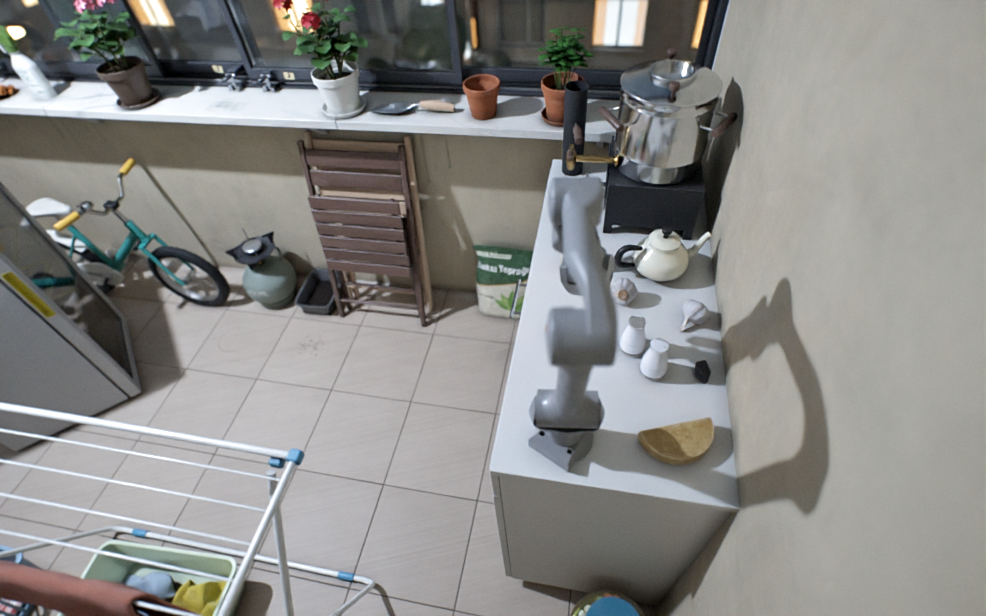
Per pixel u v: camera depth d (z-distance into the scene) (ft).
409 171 6.244
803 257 2.386
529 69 5.470
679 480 3.013
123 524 5.796
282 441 6.378
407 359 7.098
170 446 6.419
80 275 6.965
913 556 1.439
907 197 1.636
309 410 6.649
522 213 6.563
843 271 1.997
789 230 2.590
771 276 2.780
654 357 3.326
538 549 4.212
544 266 4.236
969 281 1.336
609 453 3.149
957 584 1.275
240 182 7.069
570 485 3.064
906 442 1.517
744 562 2.726
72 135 7.003
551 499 3.378
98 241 8.696
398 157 5.969
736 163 3.718
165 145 6.823
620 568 4.190
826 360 2.060
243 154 6.690
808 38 2.590
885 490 1.593
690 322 3.773
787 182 2.682
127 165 6.883
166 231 8.155
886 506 1.580
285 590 3.295
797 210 2.512
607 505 3.284
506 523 3.886
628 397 3.396
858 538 1.710
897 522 1.521
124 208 7.932
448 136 5.933
